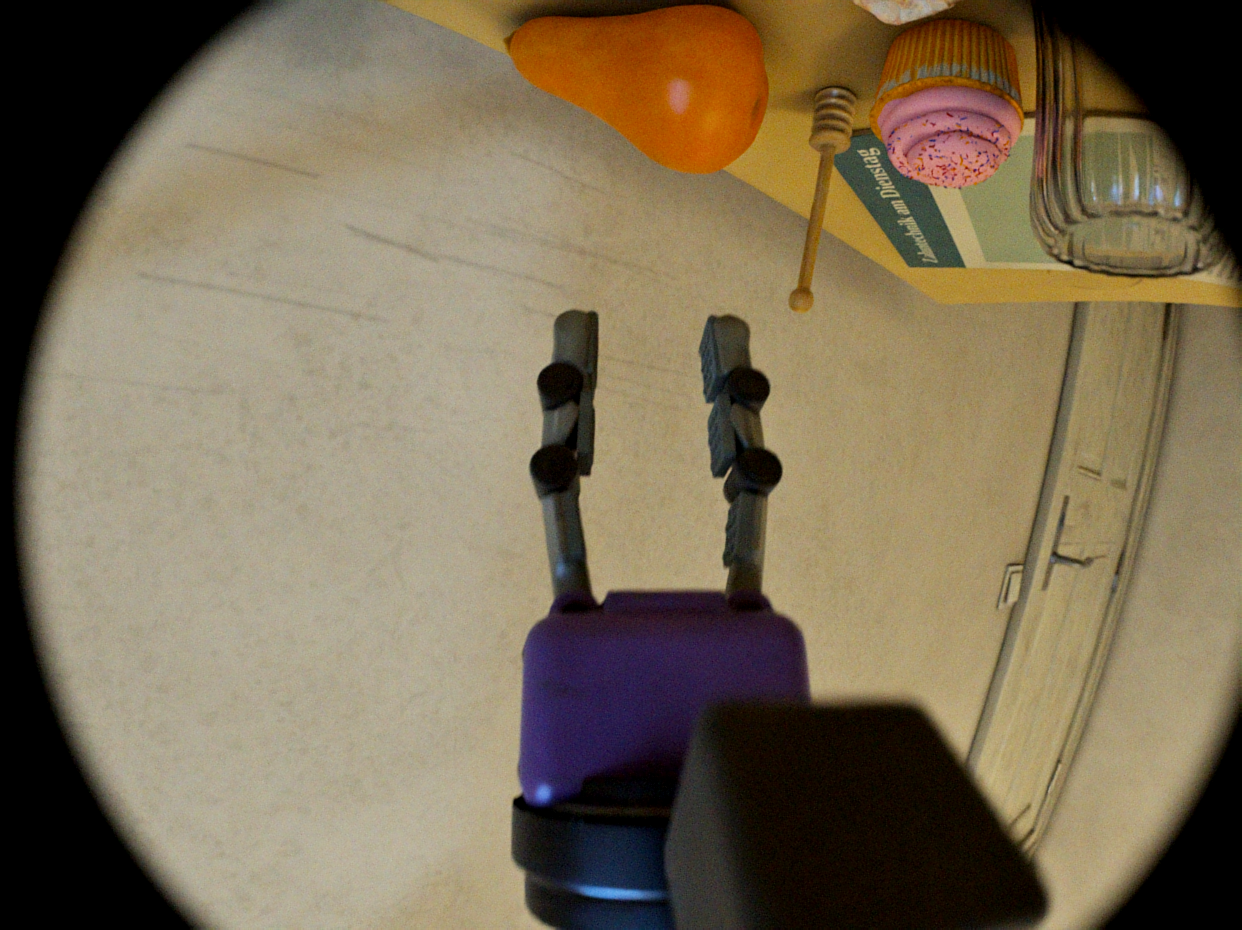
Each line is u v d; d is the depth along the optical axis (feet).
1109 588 5.359
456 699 1.178
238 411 0.843
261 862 0.975
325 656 0.997
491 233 1.032
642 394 1.314
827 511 1.860
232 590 0.883
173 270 0.747
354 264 0.904
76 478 0.715
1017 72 0.617
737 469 0.483
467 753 1.218
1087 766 5.728
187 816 0.879
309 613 0.968
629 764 0.352
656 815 0.315
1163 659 5.249
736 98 0.643
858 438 1.887
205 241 0.765
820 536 1.864
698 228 1.317
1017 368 2.642
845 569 2.000
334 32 0.793
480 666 1.198
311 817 1.026
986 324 2.340
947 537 2.480
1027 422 2.856
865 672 2.257
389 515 1.024
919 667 2.587
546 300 1.126
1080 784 5.757
